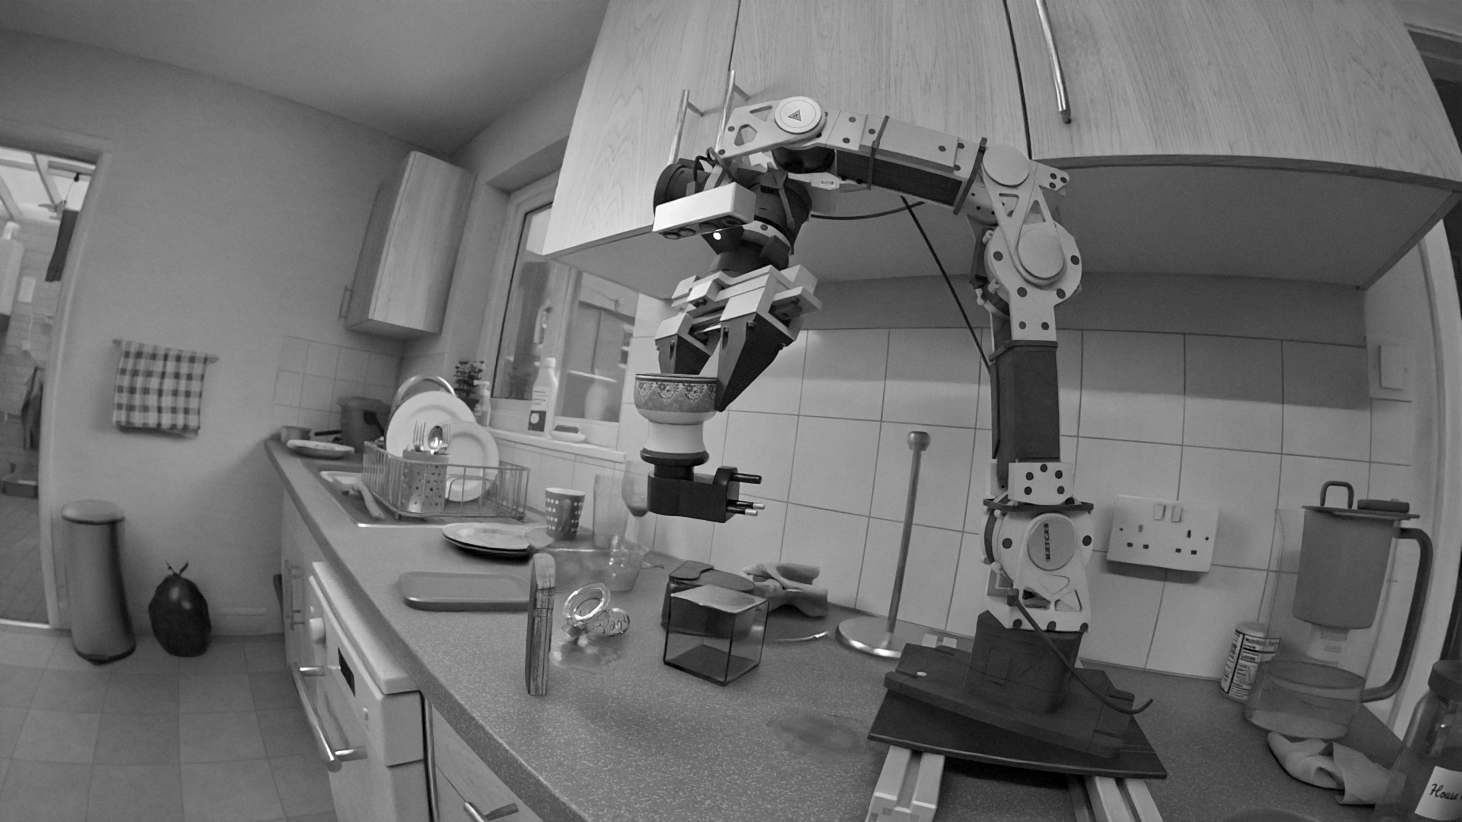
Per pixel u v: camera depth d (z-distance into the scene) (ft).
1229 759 0.874
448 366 6.333
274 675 4.913
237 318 5.481
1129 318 1.926
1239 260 1.417
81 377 3.692
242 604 5.601
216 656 4.705
